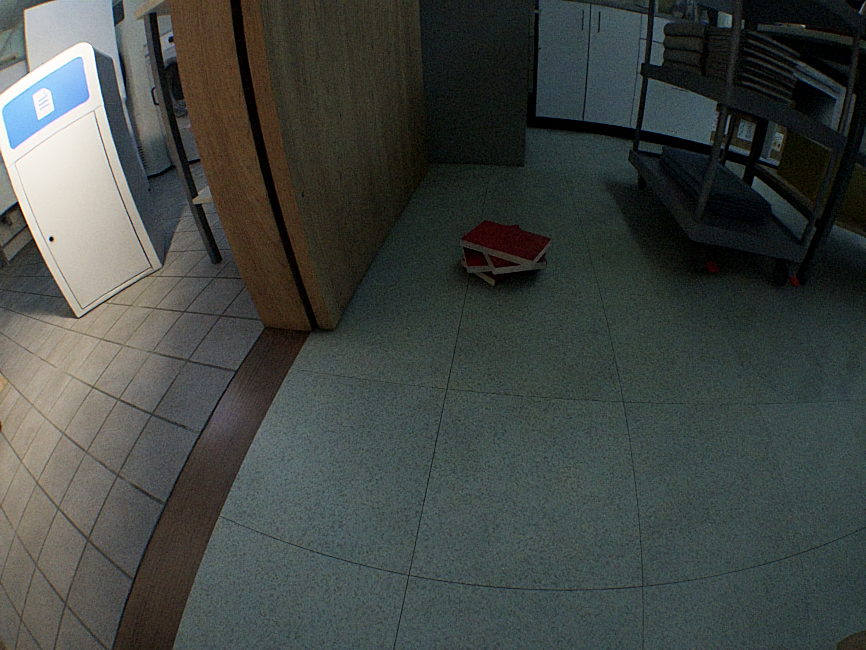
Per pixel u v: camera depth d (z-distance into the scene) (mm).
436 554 399
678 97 1645
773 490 396
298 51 425
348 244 733
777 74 488
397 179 1008
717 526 380
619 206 1136
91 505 371
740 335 662
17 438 416
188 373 624
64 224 630
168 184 1816
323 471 486
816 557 286
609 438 514
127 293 867
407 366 639
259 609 323
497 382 607
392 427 546
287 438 526
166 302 814
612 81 1689
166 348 679
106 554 316
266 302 673
